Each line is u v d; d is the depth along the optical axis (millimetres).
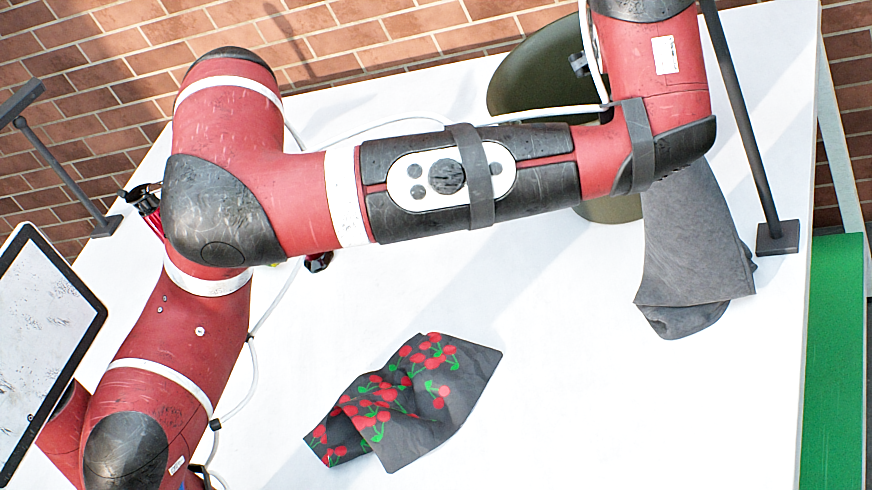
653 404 1387
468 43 2426
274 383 1703
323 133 2215
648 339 1471
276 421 1637
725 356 1399
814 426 1950
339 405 1487
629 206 1623
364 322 1727
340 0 2410
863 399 1970
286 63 2580
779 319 1409
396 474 1468
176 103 985
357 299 1776
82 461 1186
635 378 1430
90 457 1168
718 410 1342
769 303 1435
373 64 2527
